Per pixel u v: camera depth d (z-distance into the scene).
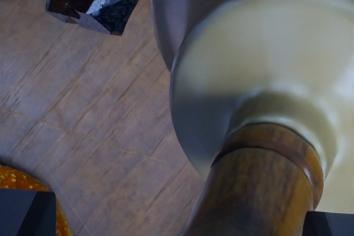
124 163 0.520
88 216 0.520
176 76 0.178
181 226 0.537
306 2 0.166
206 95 0.174
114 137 0.515
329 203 0.178
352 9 0.166
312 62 0.165
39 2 0.489
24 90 0.496
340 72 0.165
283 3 0.167
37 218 0.104
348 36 0.165
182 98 0.178
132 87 0.512
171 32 0.221
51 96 0.501
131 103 0.514
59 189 0.513
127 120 0.515
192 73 0.175
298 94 0.164
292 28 0.166
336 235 0.105
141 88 0.514
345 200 0.177
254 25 0.168
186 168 0.531
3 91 0.493
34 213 0.105
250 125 0.157
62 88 0.502
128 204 0.526
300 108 0.161
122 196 0.524
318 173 0.155
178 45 0.218
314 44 0.165
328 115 0.164
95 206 0.520
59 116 0.504
